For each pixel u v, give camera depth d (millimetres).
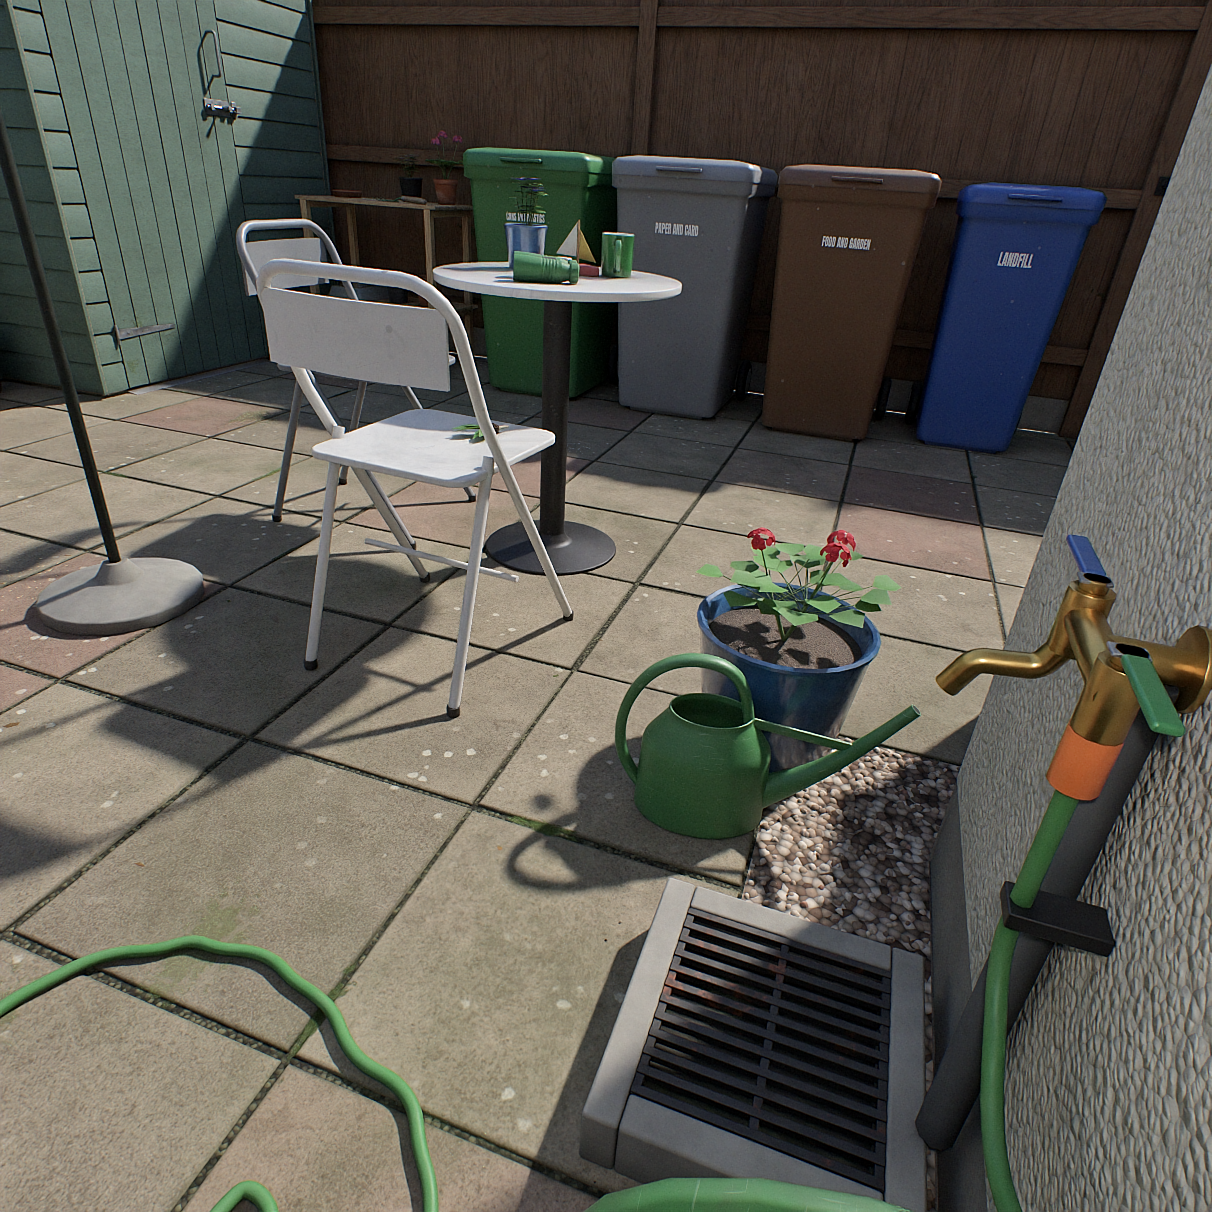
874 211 2893
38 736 1394
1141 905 524
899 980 959
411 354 1221
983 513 2690
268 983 1000
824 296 3098
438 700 1558
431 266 3830
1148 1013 485
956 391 3249
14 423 2953
